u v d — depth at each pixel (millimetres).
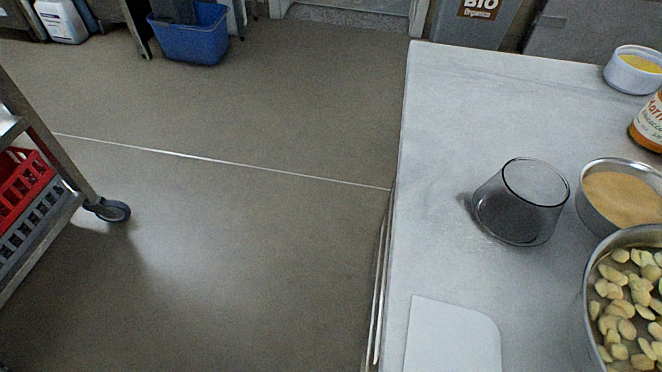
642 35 2139
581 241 428
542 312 372
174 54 2150
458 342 347
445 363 335
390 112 1965
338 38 2429
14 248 1092
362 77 2159
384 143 1812
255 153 1733
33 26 2158
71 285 1291
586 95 612
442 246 416
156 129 1809
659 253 324
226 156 1713
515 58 676
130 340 1183
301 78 2128
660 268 319
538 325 363
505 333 357
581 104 595
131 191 1562
